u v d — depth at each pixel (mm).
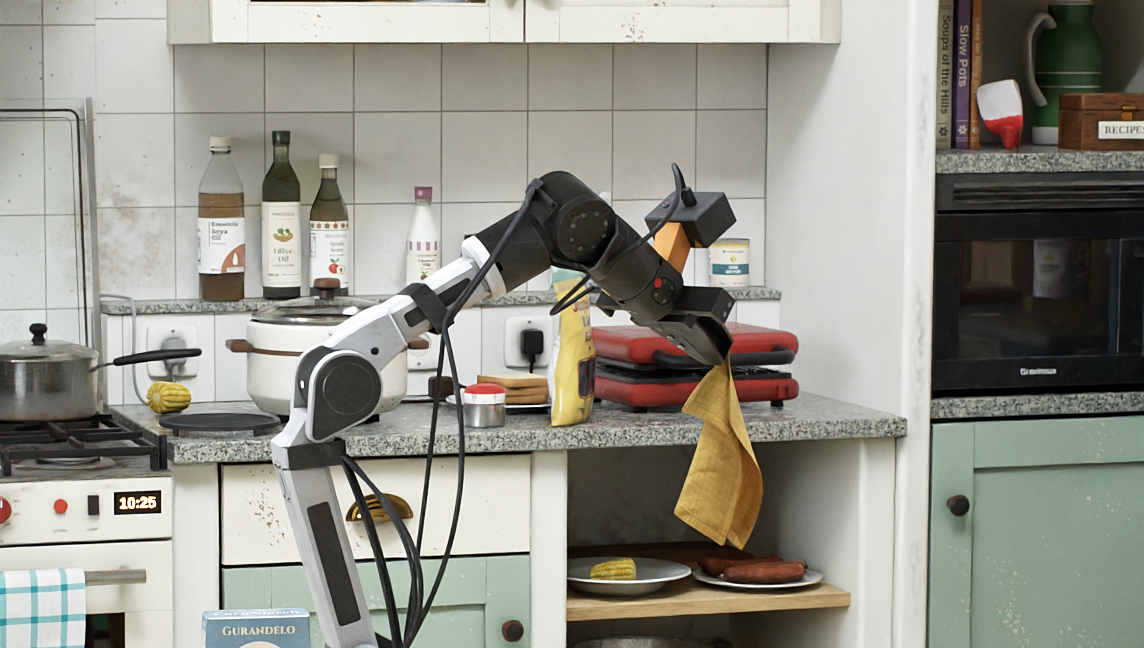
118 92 4997
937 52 5078
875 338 4916
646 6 4890
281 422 4749
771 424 4748
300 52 5072
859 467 4845
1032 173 4874
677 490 5326
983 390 5001
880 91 4870
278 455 2673
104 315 4979
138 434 4595
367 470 4609
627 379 4872
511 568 4687
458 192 5170
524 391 4870
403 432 4624
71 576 4391
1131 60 5240
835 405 4969
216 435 4590
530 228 2686
